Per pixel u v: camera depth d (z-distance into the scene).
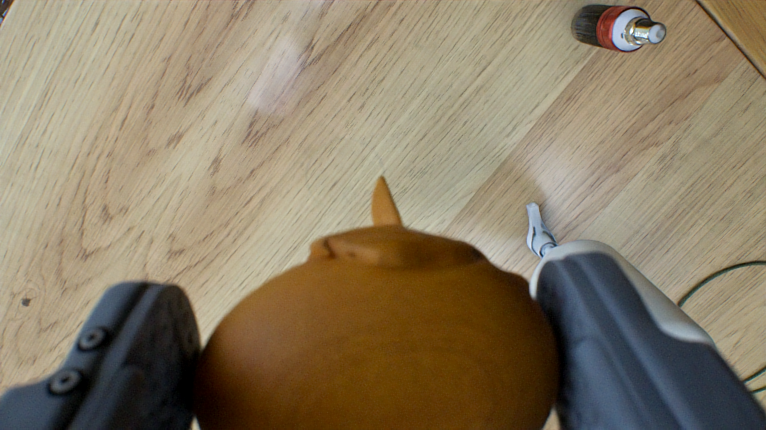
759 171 0.486
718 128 0.465
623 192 0.479
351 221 0.461
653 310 0.310
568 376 0.084
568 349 0.085
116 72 0.395
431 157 0.447
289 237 0.461
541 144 0.453
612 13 0.360
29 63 0.385
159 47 0.391
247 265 0.467
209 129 0.418
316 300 0.080
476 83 0.427
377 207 0.122
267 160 0.433
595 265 0.085
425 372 0.077
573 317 0.082
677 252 0.510
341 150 0.436
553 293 0.090
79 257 0.447
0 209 0.424
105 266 0.453
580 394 0.080
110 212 0.435
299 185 0.444
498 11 0.407
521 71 0.427
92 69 0.392
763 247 0.519
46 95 0.395
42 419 0.063
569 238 0.491
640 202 0.485
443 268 0.082
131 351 0.074
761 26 0.433
